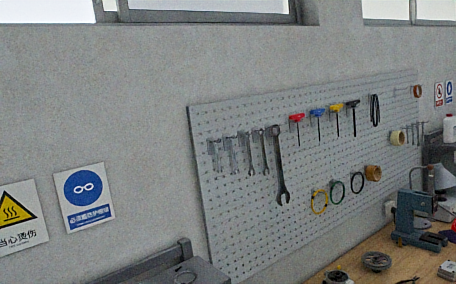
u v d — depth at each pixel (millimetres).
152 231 1151
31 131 904
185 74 1180
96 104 1004
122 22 1149
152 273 1163
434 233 1863
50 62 919
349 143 1790
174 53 1147
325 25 1627
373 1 2154
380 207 2101
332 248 1815
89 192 1004
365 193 1932
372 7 2152
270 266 1526
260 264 1452
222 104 1259
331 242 1804
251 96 1343
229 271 1378
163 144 1150
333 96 1671
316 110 1525
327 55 1654
